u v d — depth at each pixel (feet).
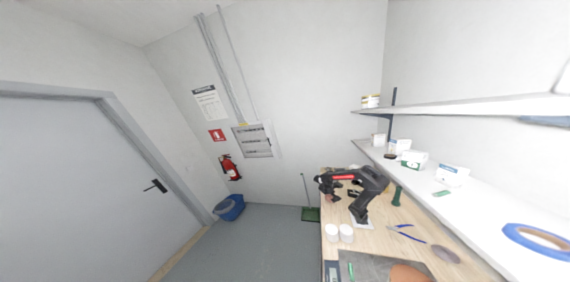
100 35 2.909
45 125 2.364
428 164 1.604
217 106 3.938
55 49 2.376
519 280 0.551
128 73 3.273
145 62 3.635
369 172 1.587
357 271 1.285
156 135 3.672
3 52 1.971
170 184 4.051
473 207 0.924
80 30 2.662
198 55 3.332
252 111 3.770
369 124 3.216
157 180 3.811
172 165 3.964
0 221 1.956
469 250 1.367
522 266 0.590
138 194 3.408
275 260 3.456
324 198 2.599
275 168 4.686
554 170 0.797
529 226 0.711
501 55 0.958
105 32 2.927
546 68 0.780
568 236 0.677
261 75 3.224
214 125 4.346
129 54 3.335
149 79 3.675
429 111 0.890
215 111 4.044
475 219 0.836
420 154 1.397
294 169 4.503
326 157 3.969
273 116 3.697
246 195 5.942
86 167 2.716
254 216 5.170
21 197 2.109
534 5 0.794
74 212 2.528
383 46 2.467
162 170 3.746
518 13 0.857
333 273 1.321
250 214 5.314
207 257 3.791
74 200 2.543
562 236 0.681
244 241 4.138
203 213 4.699
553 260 0.595
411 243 1.565
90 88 2.693
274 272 3.189
